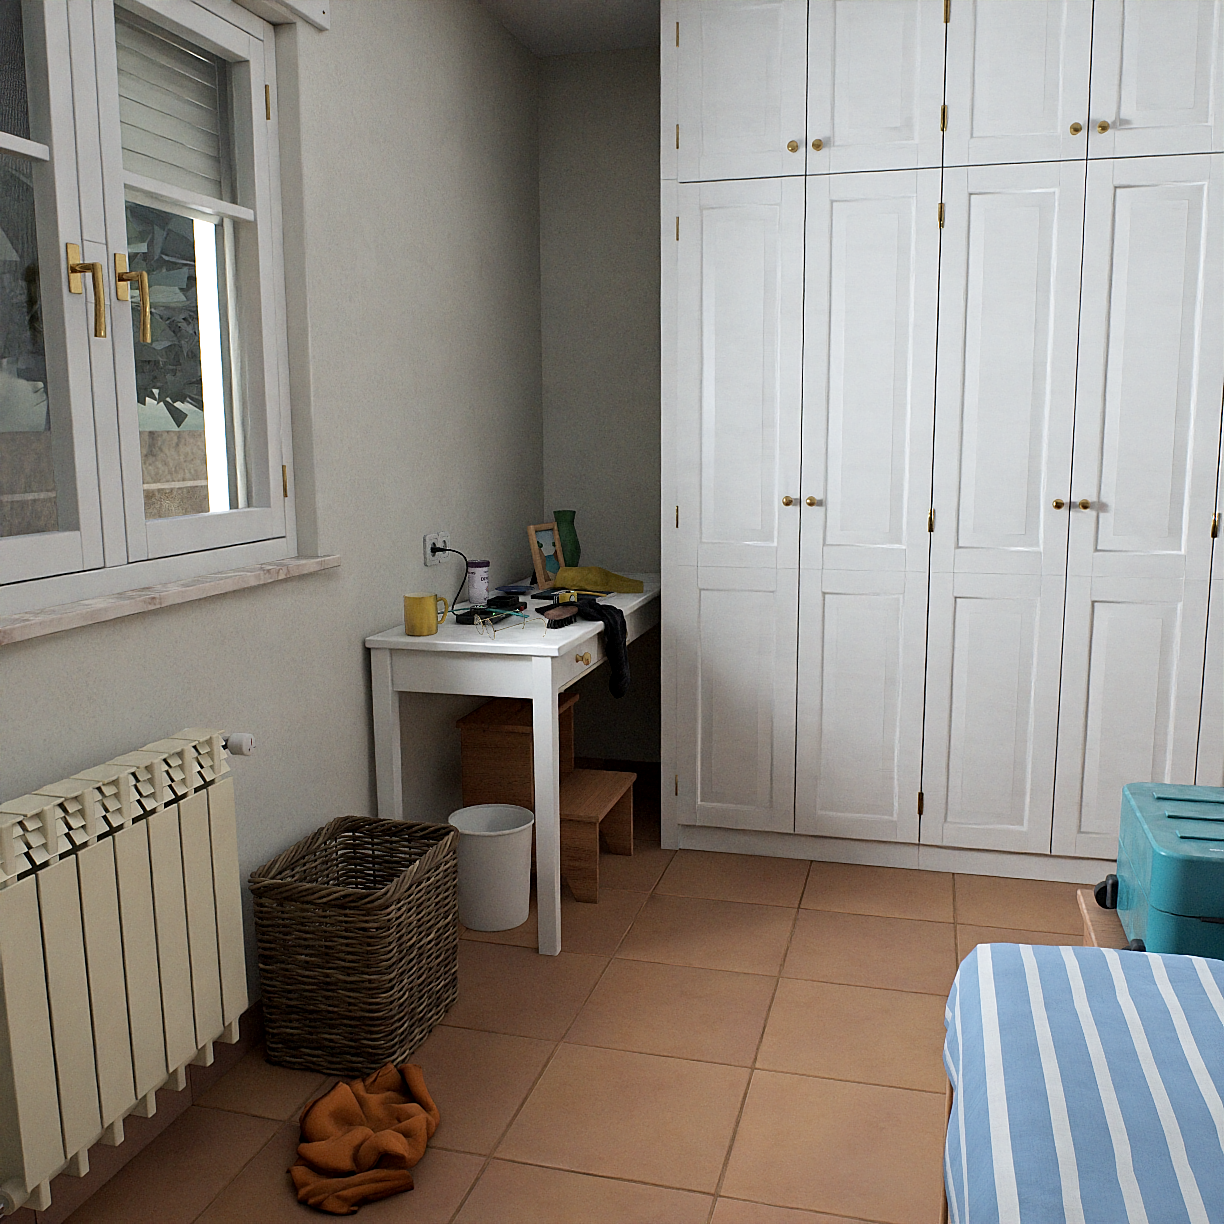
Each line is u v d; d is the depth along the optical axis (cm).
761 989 258.6
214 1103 215.0
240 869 229.7
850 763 327.0
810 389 313.9
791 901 307.0
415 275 297.4
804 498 318.9
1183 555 295.3
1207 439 289.6
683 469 326.7
